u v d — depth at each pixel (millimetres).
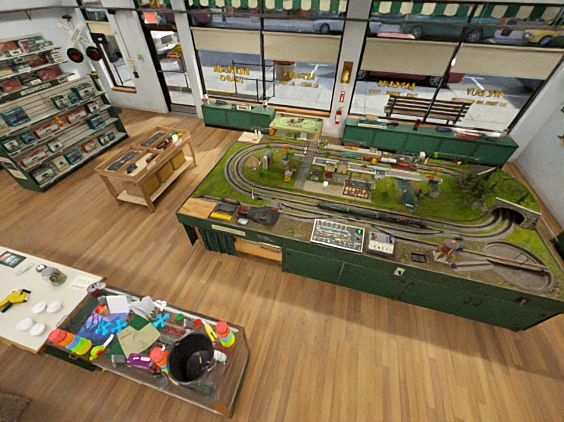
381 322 2910
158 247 3679
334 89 5594
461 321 2927
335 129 6114
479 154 5169
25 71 5181
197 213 3088
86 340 1833
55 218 4093
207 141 6035
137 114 7158
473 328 2870
